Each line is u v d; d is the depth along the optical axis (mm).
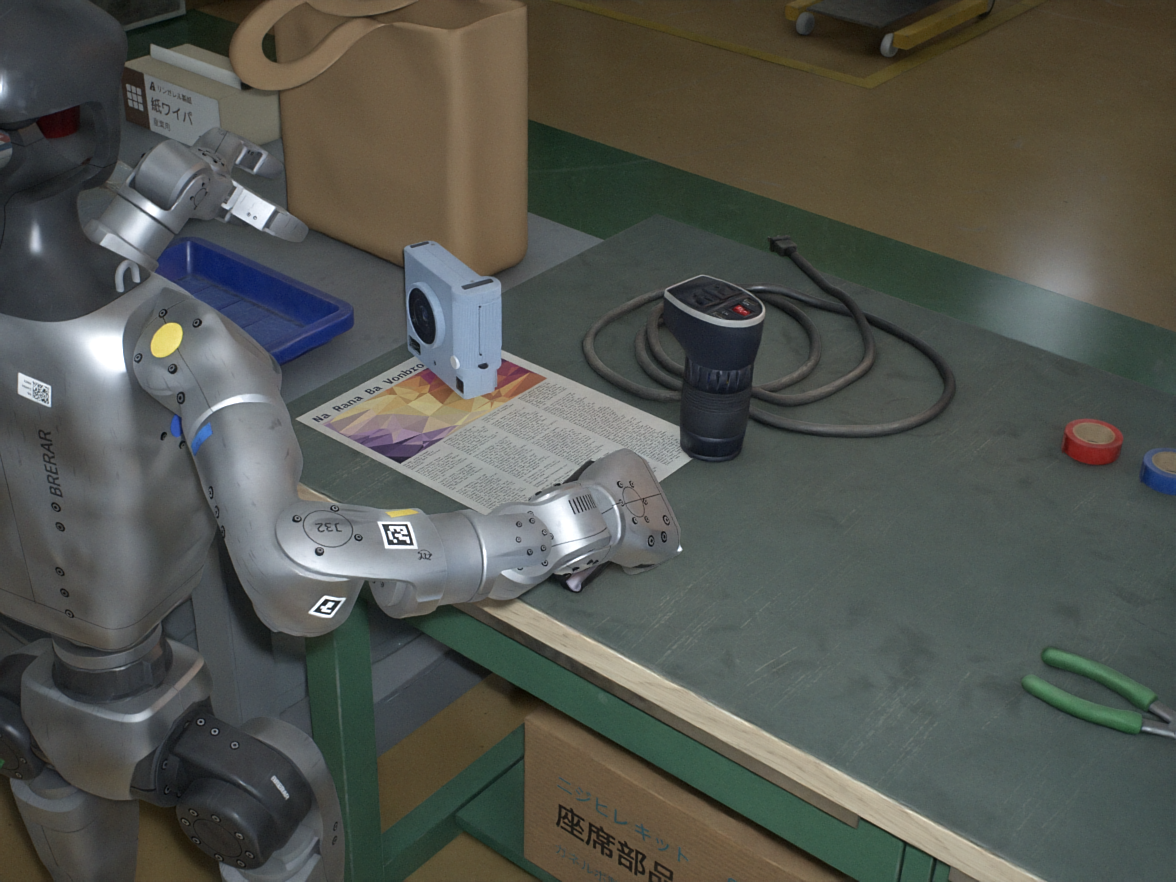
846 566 1413
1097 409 1649
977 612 1363
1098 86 4796
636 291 1846
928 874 1258
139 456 1128
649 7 5333
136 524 1155
